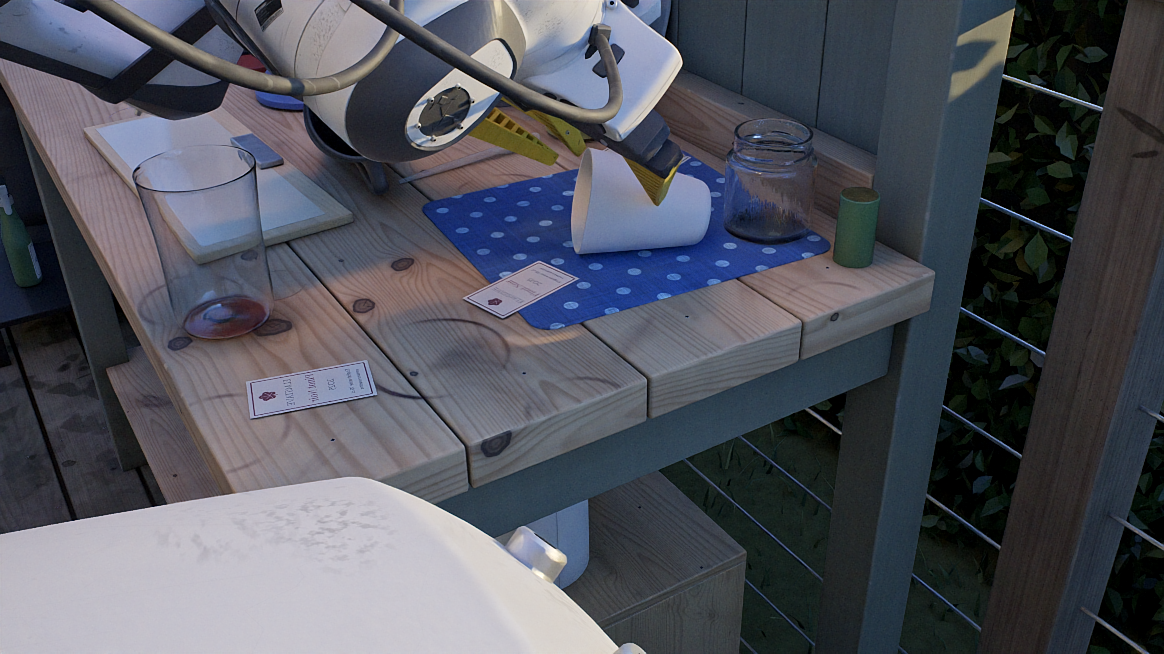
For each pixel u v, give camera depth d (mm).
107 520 104
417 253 897
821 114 970
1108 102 793
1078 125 1479
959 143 836
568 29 638
